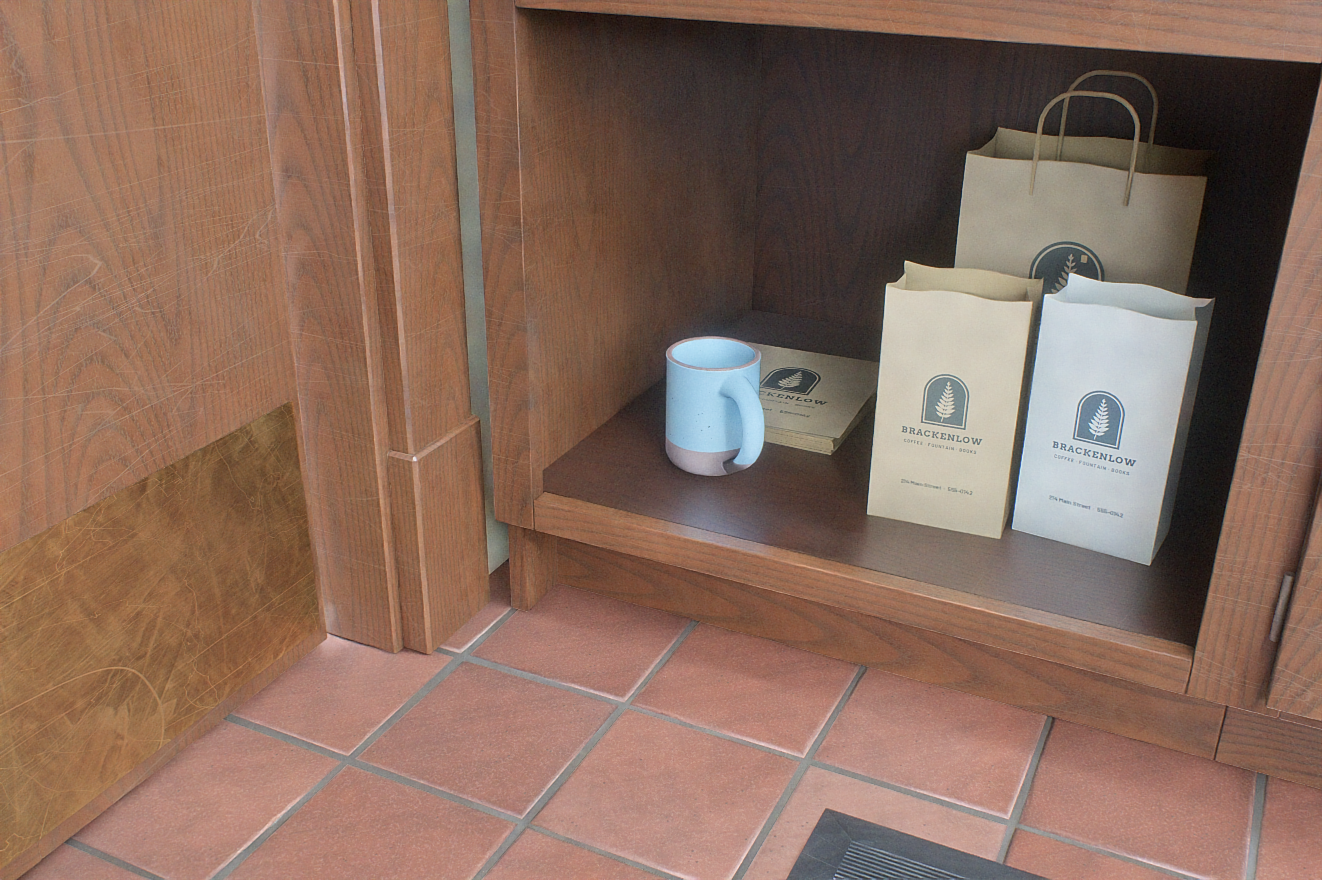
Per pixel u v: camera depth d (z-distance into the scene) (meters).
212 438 0.950
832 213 1.469
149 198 0.854
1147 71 1.270
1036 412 1.023
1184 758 1.009
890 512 1.082
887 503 1.080
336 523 1.096
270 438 1.006
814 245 1.493
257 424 0.990
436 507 1.086
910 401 1.036
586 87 1.100
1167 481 1.022
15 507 0.806
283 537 1.043
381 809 0.949
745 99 1.418
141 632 0.922
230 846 0.914
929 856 0.903
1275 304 0.790
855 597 1.003
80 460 0.845
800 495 1.121
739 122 1.416
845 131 1.426
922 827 0.937
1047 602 0.967
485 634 1.161
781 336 1.477
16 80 0.750
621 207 1.202
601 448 1.204
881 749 1.016
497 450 1.106
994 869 0.894
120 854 0.906
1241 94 1.241
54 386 0.815
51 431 0.819
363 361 1.013
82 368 0.832
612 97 1.145
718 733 1.035
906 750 1.015
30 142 0.766
